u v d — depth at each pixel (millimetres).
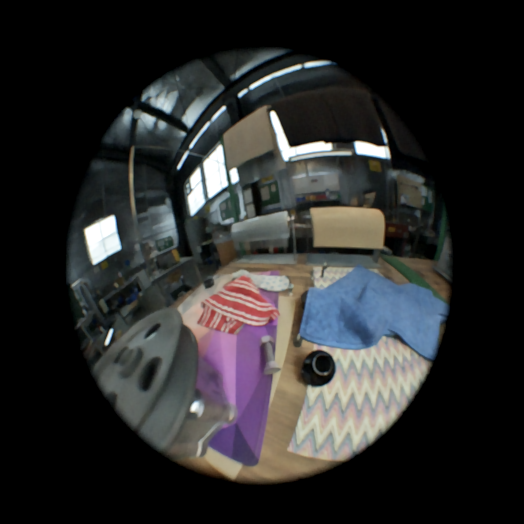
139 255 2633
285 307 219
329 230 276
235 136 335
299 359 112
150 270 684
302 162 1408
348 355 82
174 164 2307
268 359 109
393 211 698
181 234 4761
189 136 1526
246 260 565
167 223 3942
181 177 3218
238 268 494
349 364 70
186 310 255
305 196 1728
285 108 165
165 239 3951
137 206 2120
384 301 103
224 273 473
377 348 59
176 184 3636
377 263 227
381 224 158
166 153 2137
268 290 284
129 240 2053
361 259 291
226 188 2059
